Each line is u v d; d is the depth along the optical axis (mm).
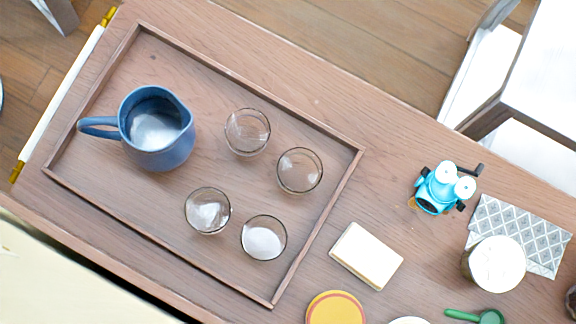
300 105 1326
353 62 2236
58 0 1965
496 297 1293
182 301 1108
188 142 1195
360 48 2245
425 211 1310
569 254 1315
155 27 1331
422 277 1290
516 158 1962
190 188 1282
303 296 1270
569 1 1380
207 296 1259
